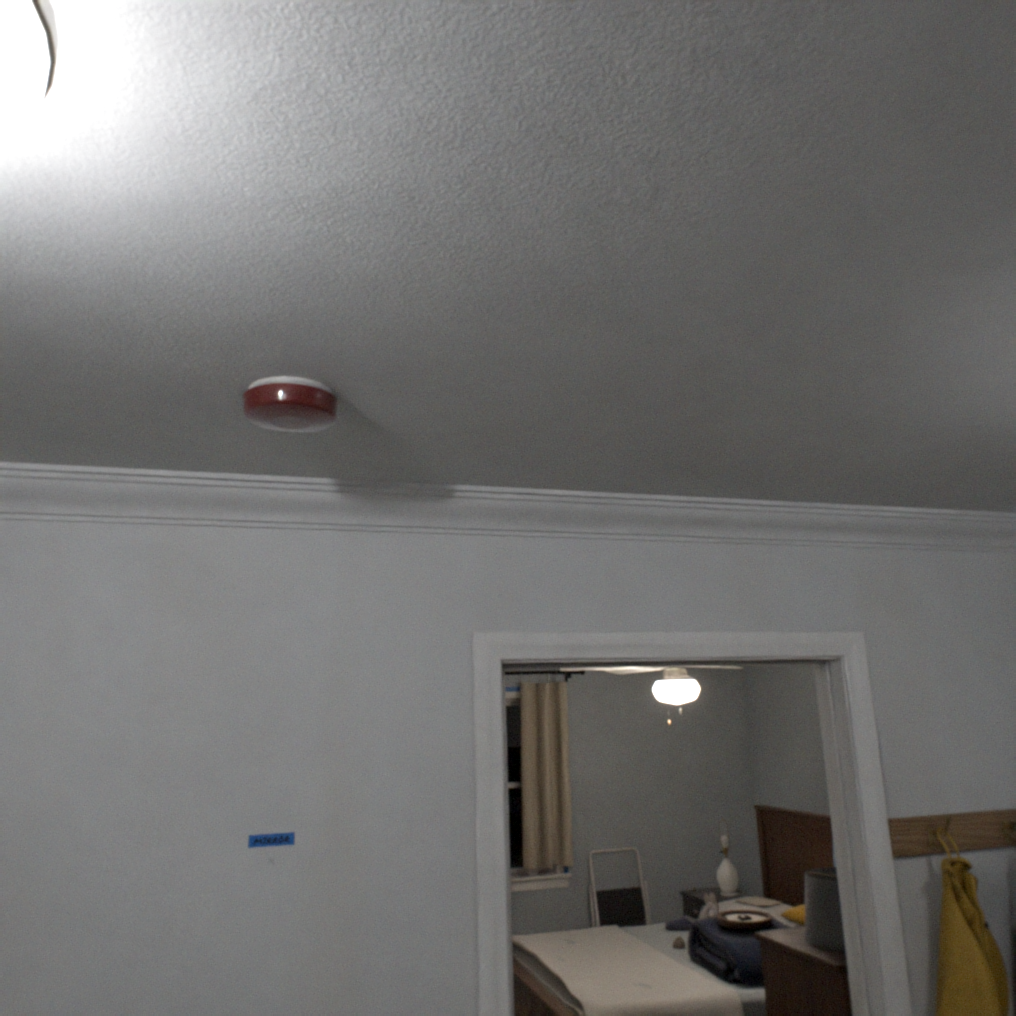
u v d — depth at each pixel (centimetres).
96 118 73.0
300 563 185.4
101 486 170.8
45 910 156.9
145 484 173.0
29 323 109.0
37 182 81.2
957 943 197.9
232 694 175.1
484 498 193.3
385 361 123.9
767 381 136.0
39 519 171.7
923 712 222.9
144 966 159.2
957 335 121.4
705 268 100.9
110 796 164.3
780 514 216.2
